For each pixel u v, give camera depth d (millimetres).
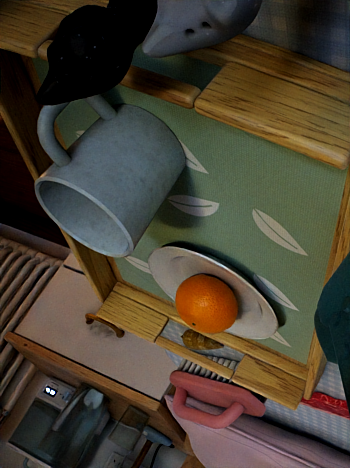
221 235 447
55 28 264
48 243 1936
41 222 1968
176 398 775
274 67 260
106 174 320
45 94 195
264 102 250
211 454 886
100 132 330
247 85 254
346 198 341
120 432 1606
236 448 850
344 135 246
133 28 200
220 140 341
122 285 642
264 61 261
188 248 492
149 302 637
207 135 342
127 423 1566
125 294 638
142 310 633
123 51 190
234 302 503
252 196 381
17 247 1808
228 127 327
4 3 270
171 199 430
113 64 185
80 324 1299
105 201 318
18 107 366
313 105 252
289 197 364
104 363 1249
